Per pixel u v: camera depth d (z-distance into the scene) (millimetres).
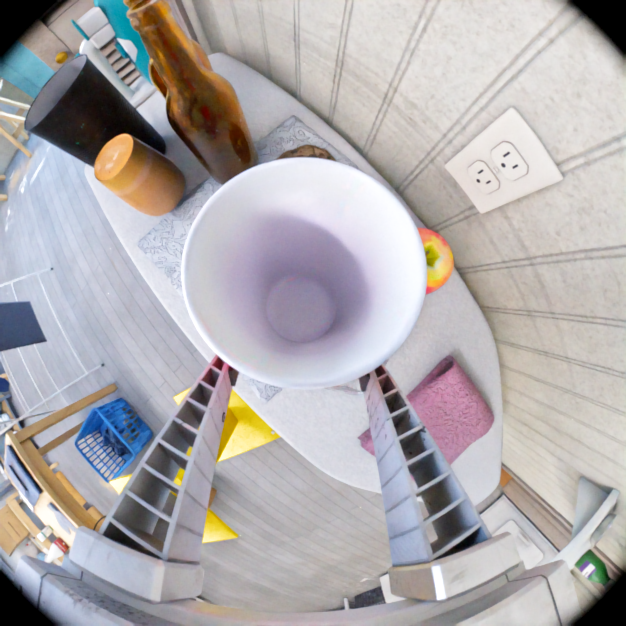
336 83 223
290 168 96
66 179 1020
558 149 91
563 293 171
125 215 280
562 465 317
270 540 1286
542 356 259
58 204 1034
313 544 1301
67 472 1203
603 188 74
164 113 267
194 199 283
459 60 98
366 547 1325
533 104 82
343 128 301
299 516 1268
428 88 145
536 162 114
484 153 154
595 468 193
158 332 1144
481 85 104
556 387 255
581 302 151
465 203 230
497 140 132
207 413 73
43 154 965
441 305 307
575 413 225
